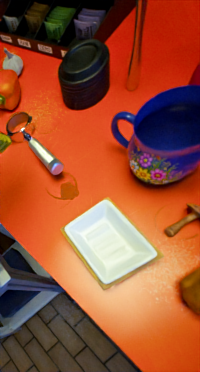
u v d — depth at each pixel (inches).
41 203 17.65
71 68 16.05
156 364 11.77
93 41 15.50
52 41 21.64
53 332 45.93
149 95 15.78
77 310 44.85
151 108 11.53
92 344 42.03
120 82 17.14
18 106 21.73
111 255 13.32
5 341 50.34
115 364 39.52
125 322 12.91
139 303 12.83
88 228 14.46
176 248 12.68
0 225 37.80
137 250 12.58
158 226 13.39
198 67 12.03
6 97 20.39
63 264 15.53
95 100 17.30
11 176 19.83
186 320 11.66
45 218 17.13
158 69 15.97
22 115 19.98
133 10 18.31
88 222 14.18
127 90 16.69
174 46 15.85
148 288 12.82
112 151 15.99
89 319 43.39
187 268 12.21
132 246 12.85
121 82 17.10
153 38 16.79
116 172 15.46
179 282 12.21
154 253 11.54
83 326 43.56
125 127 16.00
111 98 17.15
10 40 24.11
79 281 14.72
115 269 12.73
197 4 15.86
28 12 21.94
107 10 17.54
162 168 11.29
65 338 44.54
